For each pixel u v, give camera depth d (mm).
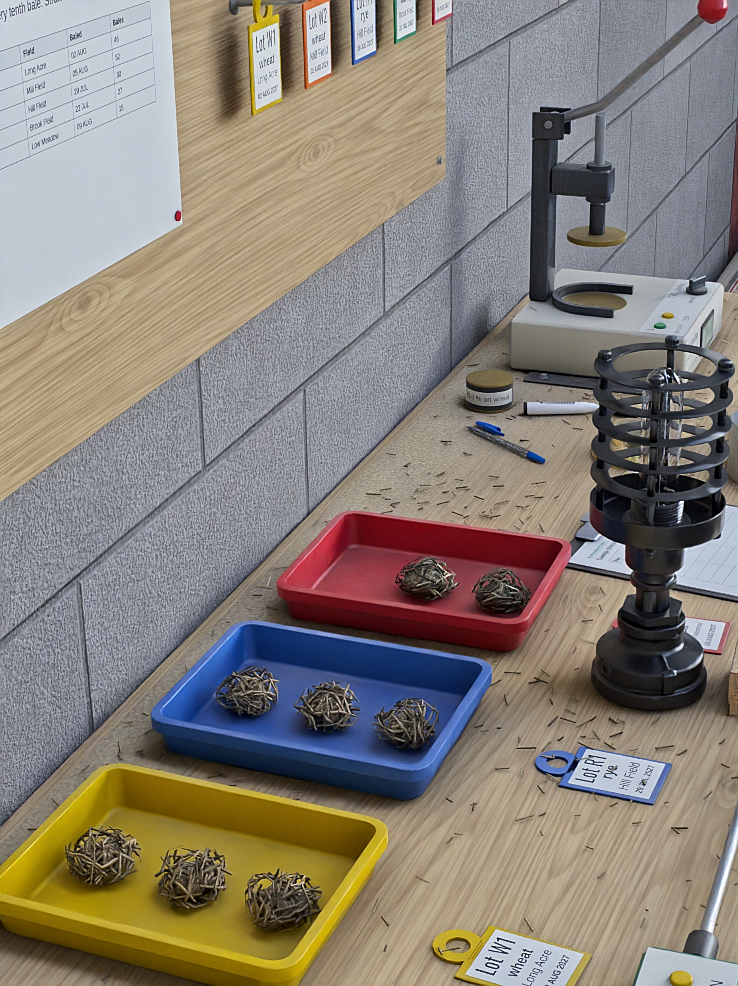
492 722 1660
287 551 1991
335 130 1970
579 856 1469
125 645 1706
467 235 2507
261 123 1791
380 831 1436
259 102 1707
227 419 1852
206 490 1827
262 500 1963
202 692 1682
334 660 1733
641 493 1587
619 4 3124
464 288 2526
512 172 2667
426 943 1372
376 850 1415
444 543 1956
